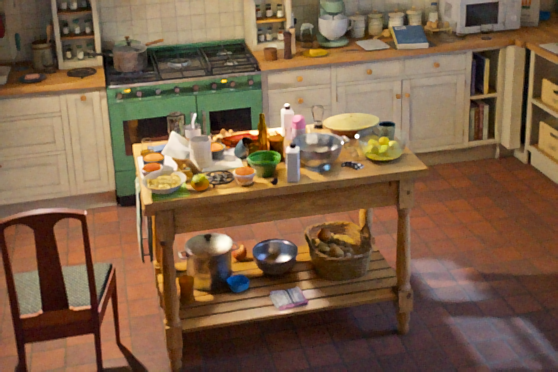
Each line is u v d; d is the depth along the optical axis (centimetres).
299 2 606.6
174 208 365.7
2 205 550.1
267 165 377.3
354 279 425.0
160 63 571.8
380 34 598.3
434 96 588.6
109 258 499.4
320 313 437.3
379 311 437.4
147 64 550.2
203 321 395.3
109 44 586.5
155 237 433.5
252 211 379.9
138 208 404.8
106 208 562.5
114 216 550.8
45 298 356.2
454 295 449.3
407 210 396.6
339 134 423.1
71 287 381.6
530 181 578.5
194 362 403.2
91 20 563.3
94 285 355.8
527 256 485.1
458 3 591.3
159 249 435.2
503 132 604.7
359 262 426.4
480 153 614.9
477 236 508.5
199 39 599.0
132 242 516.6
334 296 411.0
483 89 597.5
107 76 547.8
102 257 500.9
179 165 390.8
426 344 410.2
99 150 547.6
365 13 619.9
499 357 399.6
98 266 398.1
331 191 385.5
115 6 579.5
